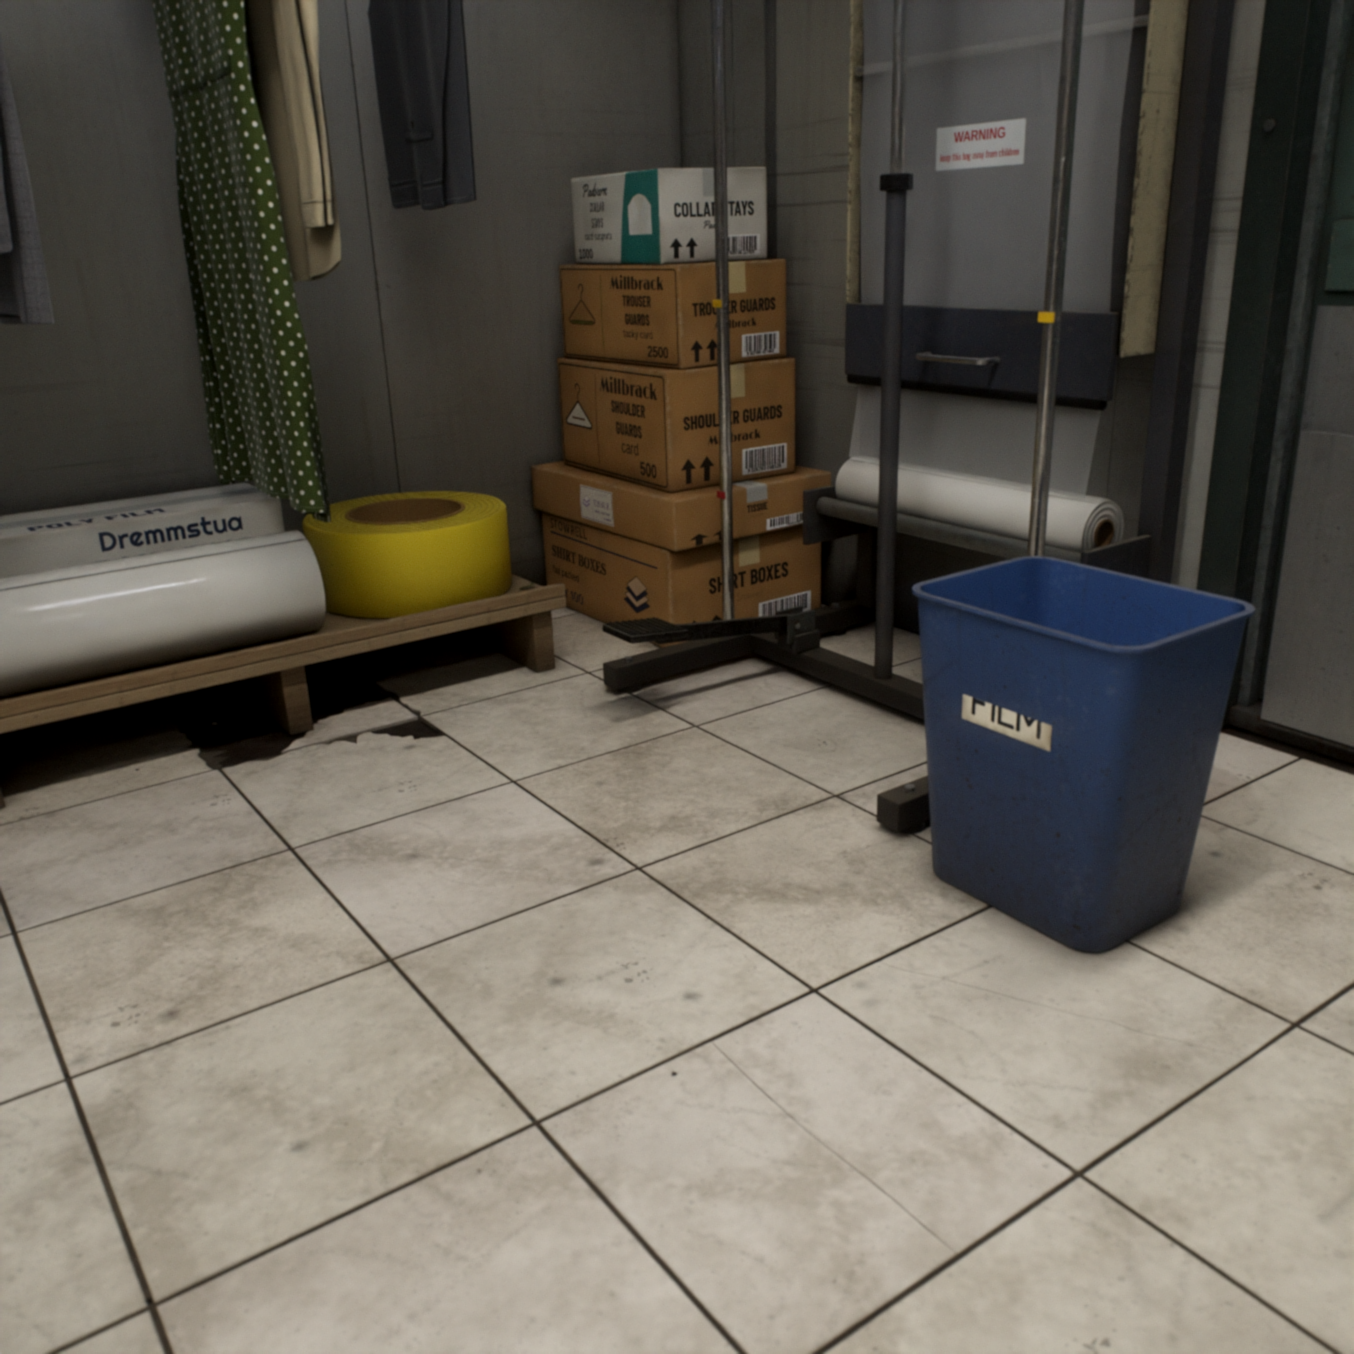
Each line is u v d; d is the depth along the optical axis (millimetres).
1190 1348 852
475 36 2296
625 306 2269
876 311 2036
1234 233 1674
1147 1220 964
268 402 1837
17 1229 993
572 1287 920
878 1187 1006
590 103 2465
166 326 2120
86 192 1998
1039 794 1293
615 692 2109
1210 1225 955
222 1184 1033
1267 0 1569
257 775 1829
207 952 1374
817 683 2117
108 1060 1197
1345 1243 934
